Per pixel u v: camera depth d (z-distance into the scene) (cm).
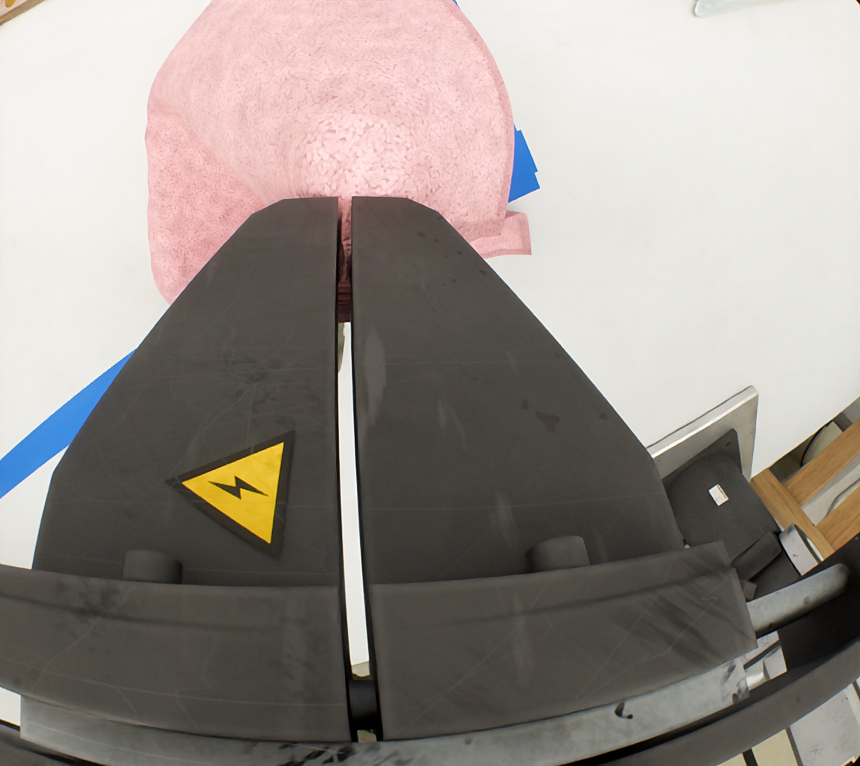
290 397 5.8
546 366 6.6
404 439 5.6
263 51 10.7
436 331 6.8
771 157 23.5
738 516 31.1
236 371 6.0
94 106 16.2
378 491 5.2
